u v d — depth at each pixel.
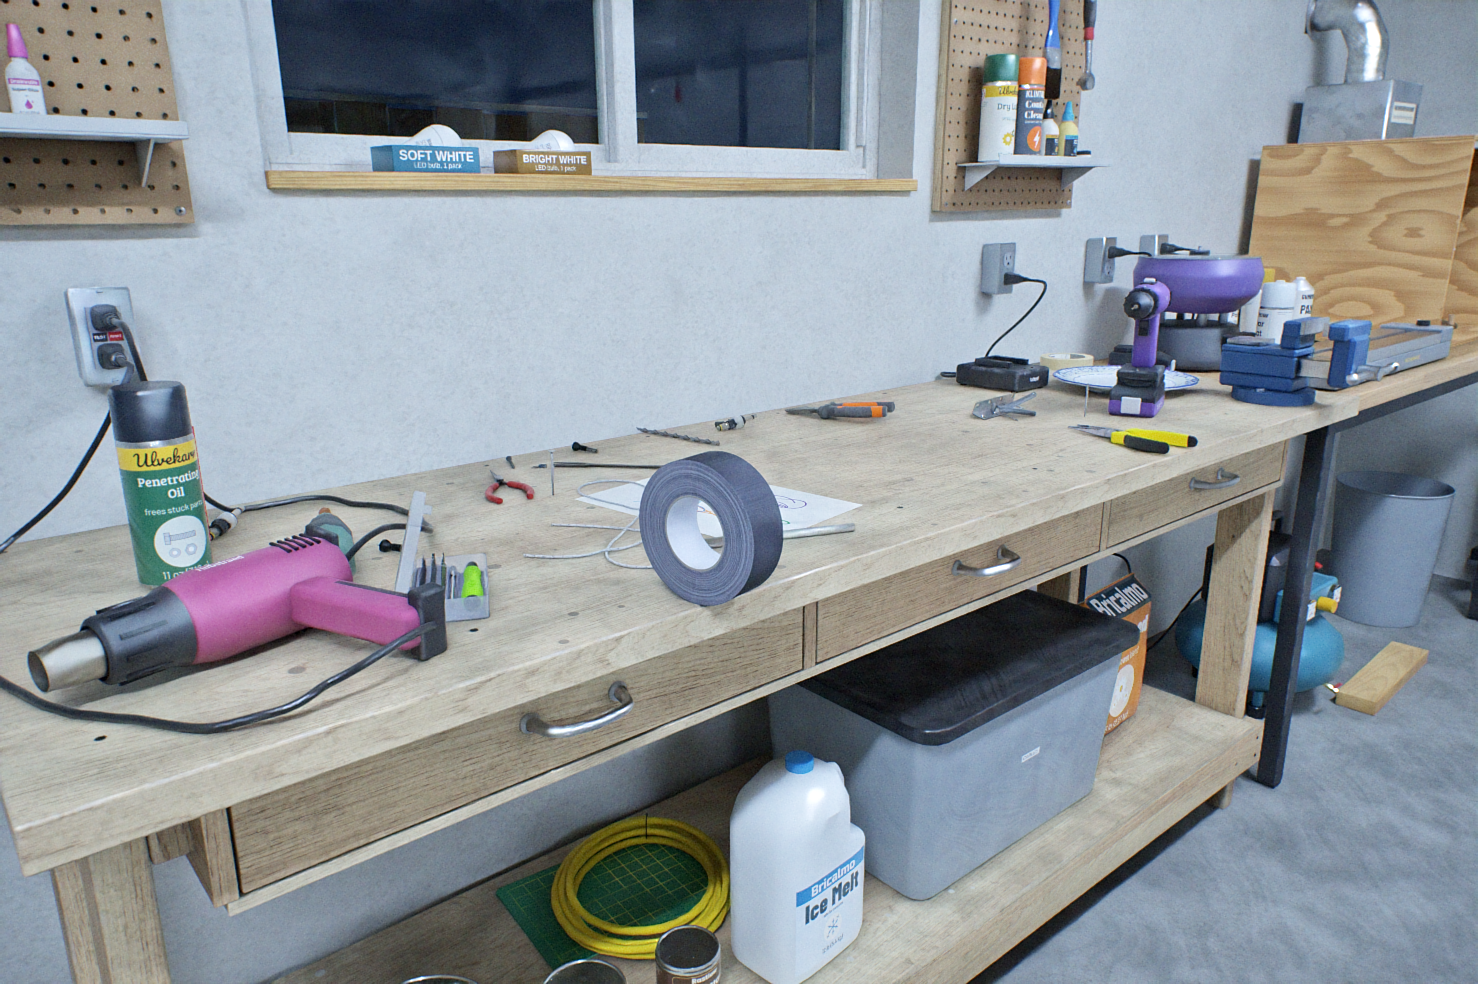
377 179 1.319
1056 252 2.350
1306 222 2.747
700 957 1.331
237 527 1.193
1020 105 2.023
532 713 0.932
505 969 1.450
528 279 1.502
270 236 1.265
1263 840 2.097
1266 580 2.508
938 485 1.347
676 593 0.967
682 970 1.309
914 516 1.215
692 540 0.980
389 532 1.170
